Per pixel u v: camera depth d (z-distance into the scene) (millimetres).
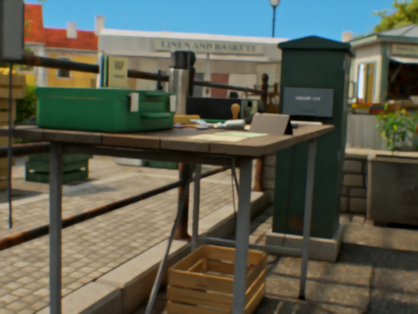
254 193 4231
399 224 3844
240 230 1183
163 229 2923
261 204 4155
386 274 2641
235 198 3981
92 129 1166
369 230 3605
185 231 2723
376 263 2829
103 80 1561
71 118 1182
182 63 1907
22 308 1728
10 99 956
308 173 2201
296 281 2492
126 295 2019
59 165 1341
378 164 3674
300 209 2882
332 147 2799
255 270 2051
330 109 2719
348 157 4155
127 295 2024
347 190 4188
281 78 2861
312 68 2802
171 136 1147
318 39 2755
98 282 2050
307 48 2781
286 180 2896
